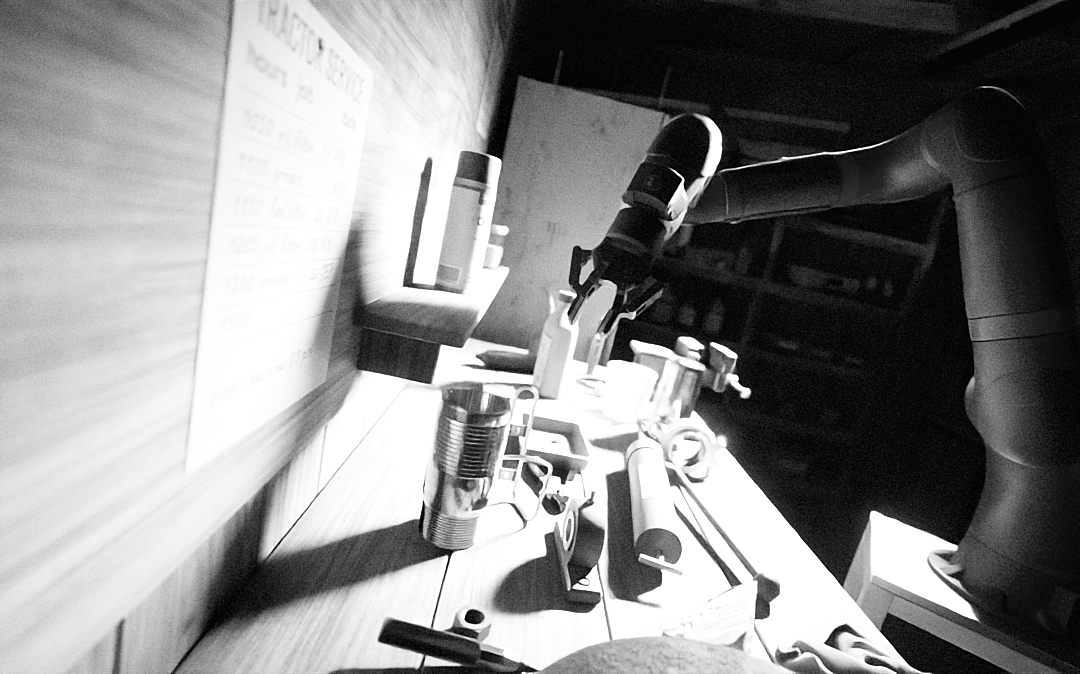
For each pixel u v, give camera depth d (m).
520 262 1.555
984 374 0.718
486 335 1.600
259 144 0.303
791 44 2.905
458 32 0.752
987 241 0.694
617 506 0.737
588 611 0.514
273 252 0.348
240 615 0.417
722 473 0.942
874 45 2.673
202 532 0.336
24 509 0.203
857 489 3.580
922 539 1.029
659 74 3.002
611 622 0.507
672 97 3.031
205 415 0.308
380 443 0.756
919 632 2.197
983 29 2.117
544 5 2.229
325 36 0.355
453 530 0.552
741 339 2.873
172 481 0.291
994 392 0.706
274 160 0.324
